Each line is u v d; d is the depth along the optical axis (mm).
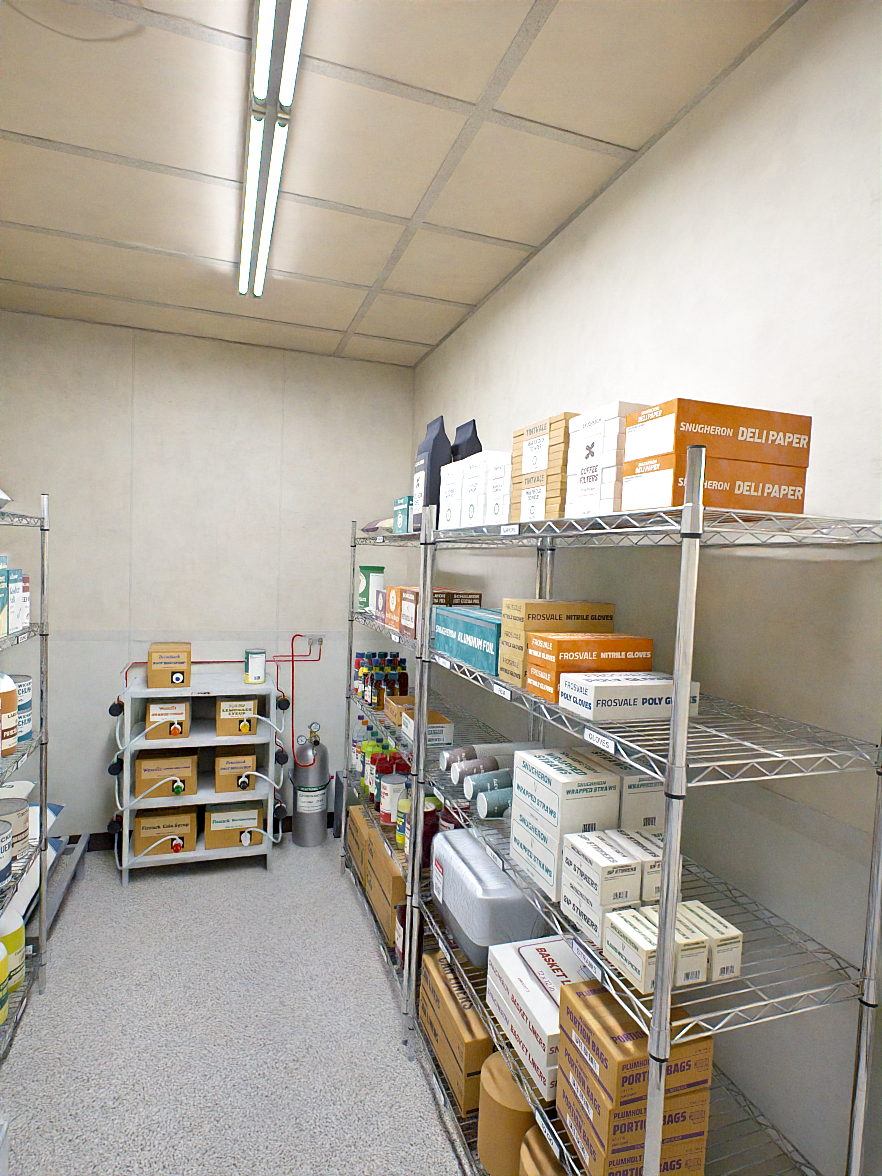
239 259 2463
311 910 3015
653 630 1713
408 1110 1945
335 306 3000
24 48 1510
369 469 3865
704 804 1522
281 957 2655
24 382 3265
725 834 1457
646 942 1040
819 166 1260
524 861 1420
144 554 3498
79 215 2266
